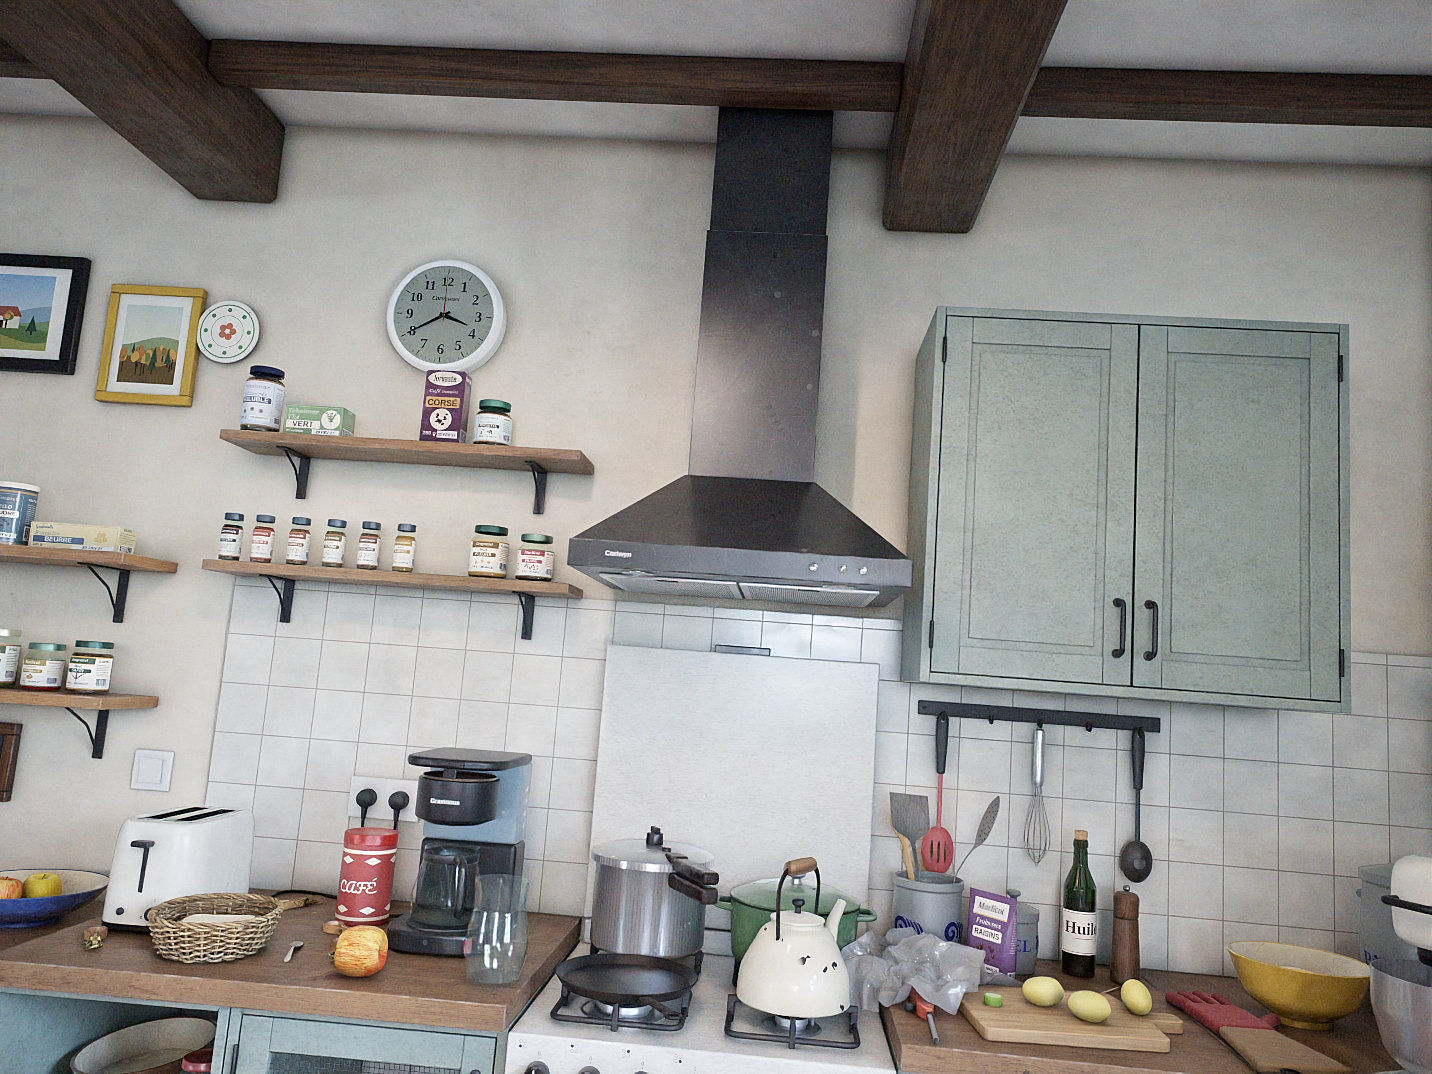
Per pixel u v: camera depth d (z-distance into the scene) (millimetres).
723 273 2151
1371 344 2295
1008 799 2204
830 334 2372
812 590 1912
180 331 2449
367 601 2345
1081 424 1980
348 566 2366
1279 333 1980
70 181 2536
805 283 2137
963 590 1955
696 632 2291
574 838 2247
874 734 2209
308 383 2431
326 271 2466
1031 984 1754
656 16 1997
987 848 2193
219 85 2226
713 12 1973
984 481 1977
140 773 2318
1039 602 1940
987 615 1943
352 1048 1659
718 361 2126
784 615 2284
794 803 2200
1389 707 2183
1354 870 2145
